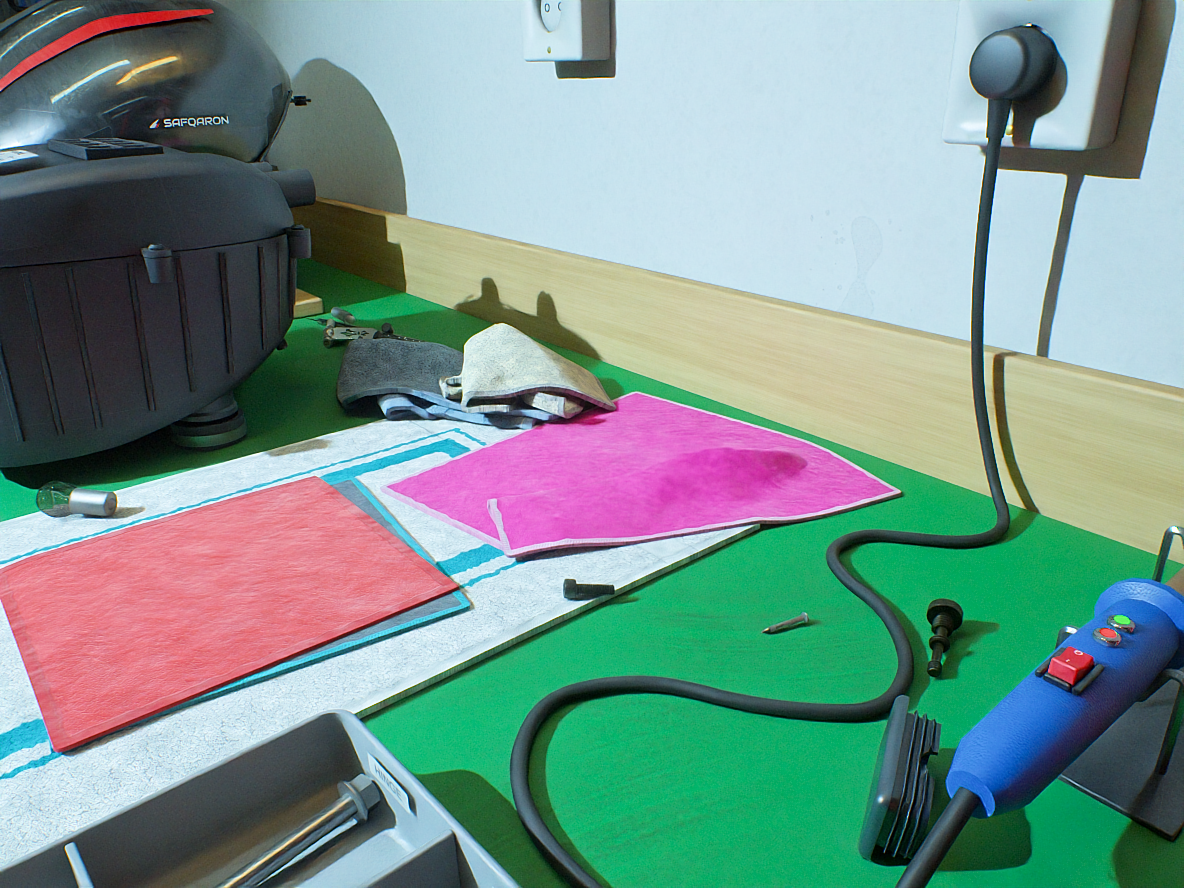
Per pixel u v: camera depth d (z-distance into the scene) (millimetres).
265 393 771
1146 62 460
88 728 366
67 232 554
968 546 502
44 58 857
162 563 488
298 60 1238
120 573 480
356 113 1148
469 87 937
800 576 480
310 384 791
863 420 624
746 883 302
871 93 584
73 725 368
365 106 1124
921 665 407
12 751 361
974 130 503
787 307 650
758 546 510
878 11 565
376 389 696
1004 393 538
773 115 649
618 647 425
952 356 558
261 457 632
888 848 305
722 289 703
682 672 407
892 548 505
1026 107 478
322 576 472
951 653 415
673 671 407
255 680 397
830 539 516
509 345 699
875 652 417
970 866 306
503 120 906
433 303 1053
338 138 1208
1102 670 302
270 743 319
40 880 278
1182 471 472
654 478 553
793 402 669
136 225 578
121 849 293
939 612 426
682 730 371
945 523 531
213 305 625
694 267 753
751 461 573
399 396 686
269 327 669
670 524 521
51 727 367
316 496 561
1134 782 336
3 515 567
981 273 508
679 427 672
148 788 341
